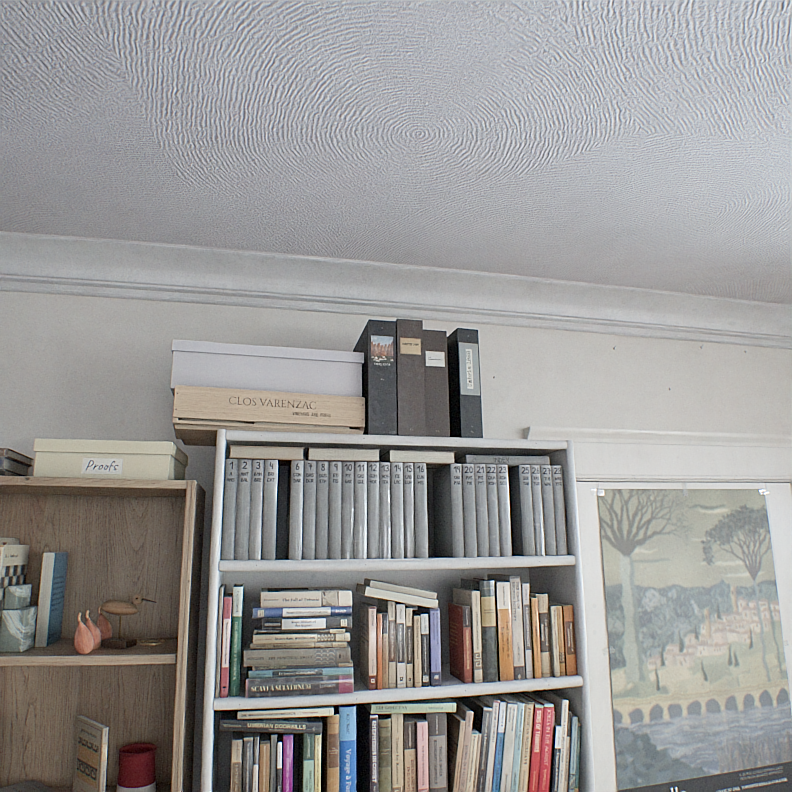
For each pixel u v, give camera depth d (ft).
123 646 4.394
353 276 6.019
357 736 5.124
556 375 6.512
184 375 4.715
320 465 4.762
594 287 6.409
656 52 3.318
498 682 4.637
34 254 5.395
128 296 5.644
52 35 3.138
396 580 5.519
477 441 5.044
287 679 4.278
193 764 4.880
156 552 5.118
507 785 4.465
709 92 3.618
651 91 3.624
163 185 4.574
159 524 5.178
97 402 5.404
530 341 6.540
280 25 3.142
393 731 4.414
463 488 4.973
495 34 3.215
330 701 4.312
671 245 5.578
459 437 5.088
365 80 3.550
